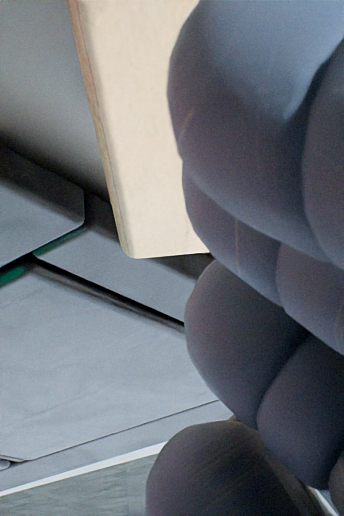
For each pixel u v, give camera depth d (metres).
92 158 0.176
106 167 0.128
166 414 0.285
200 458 0.069
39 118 0.163
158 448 0.375
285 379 0.059
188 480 0.069
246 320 0.061
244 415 0.063
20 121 0.163
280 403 0.059
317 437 0.058
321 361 0.058
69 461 0.335
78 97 0.158
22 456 0.318
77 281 0.198
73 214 0.172
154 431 0.307
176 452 0.071
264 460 0.070
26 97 0.157
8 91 0.155
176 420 0.297
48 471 0.346
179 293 0.206
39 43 0.145
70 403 0.268
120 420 0.288
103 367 0.242
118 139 0.120
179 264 0.197
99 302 0.205
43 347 0.226
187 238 0.147
